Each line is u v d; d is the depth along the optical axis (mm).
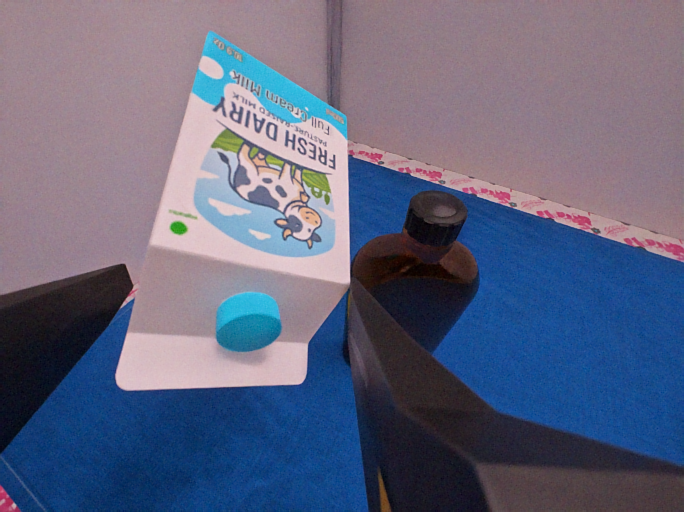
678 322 354
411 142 575
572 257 422
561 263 413
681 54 336
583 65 382
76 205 277
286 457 250
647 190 436
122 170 300
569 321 350
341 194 108
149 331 82
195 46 314
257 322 80
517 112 453
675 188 418
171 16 283
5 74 206
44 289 74
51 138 242
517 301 367
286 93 107
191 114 80
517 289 380
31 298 70
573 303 367
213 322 87
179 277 73
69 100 242
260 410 274
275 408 275
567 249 433
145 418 266
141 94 287
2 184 227
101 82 256
